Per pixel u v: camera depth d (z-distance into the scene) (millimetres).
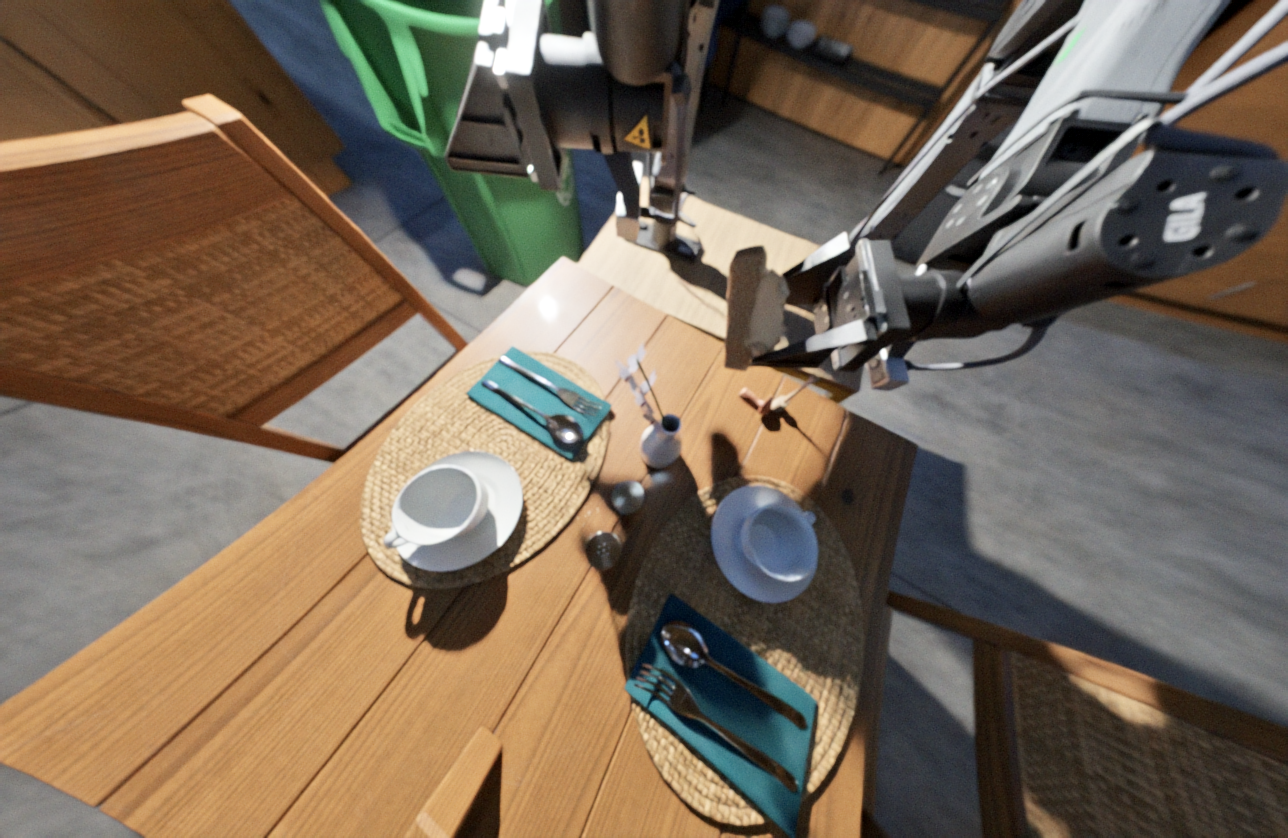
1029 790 469
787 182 2004
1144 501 1373
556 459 432
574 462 434
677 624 361
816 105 2132
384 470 405
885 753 966
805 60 1909
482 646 352
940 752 986
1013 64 357
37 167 387
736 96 2288
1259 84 1266
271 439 590
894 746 975
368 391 1204
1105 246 190
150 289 450
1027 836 459
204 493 1037
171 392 494
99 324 440
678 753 333
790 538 398
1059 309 223
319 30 1945
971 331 276
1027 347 287
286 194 490
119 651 337
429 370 1263
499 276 1469
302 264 531
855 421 516
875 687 634
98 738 318
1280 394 1631
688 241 718
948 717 1018
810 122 2201
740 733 338
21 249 396
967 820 945
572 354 507
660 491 437
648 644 357
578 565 390
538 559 388
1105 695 460
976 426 1440
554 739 331
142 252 438
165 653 337
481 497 344
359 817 306
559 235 1314
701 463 459
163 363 479
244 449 1091
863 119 2084
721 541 400
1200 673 1159
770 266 729
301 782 311
